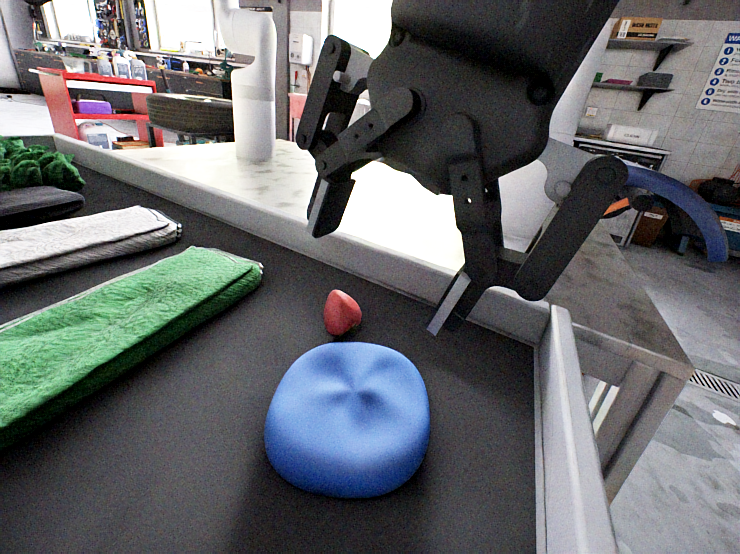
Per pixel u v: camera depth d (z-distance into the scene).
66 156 0.311
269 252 0.255
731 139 2.510
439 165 0.116
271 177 0.572
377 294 0.220
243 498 0.103
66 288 0.184
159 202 0.320
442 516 0.105
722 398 1.148
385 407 0.125
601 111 2.837
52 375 0.117
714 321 1.648
